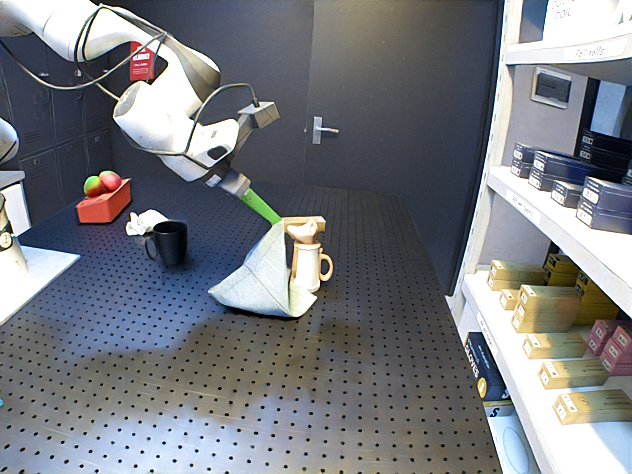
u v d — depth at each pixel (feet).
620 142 2.202
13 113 4.681
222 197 4.536
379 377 1.975
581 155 2.404
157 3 6.563
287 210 4.253
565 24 1.815
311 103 6.331
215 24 6.794
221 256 3.140
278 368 1.996
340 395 1.842
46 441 1.309
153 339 2.099
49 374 1.672
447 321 2.484
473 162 6.468
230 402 1.750
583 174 2.069
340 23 5.665
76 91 6.214
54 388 1.593
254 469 1.395
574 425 1.558
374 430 1.636
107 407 1.569
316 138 6.580
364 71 5.998
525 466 2.135
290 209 4.289
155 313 2.335
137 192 4.571
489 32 5.395
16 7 1.457
